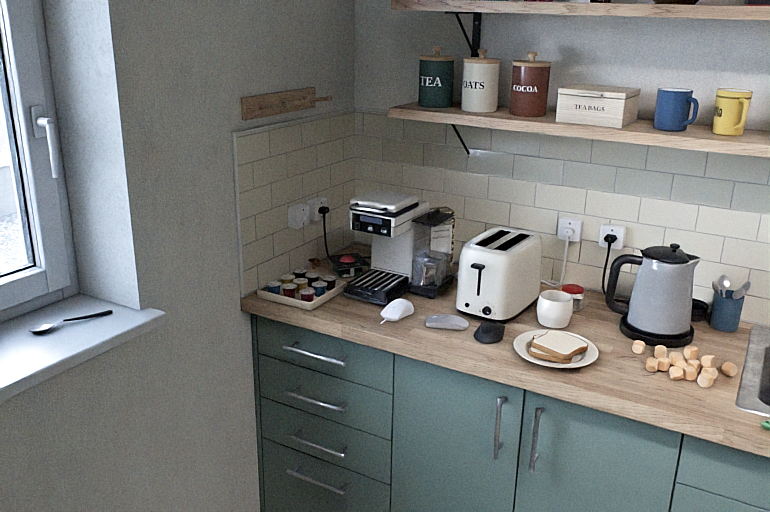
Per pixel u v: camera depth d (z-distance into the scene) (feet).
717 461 4.976
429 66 6.612
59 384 5.066
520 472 5.810
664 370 5.453
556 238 7.018
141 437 5.865
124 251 5.492
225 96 5.998
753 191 6.040
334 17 7.144
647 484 5.287
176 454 6.275
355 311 6.394
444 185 7.458
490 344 5.831
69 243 5.718
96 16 4.935
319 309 6.418
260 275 6.808
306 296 6.418
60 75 5.286
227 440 6.875
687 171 6.253
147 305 5.659
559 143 6.738
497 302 6.112
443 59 6.578
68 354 4.890
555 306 6.053
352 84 7.649
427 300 6.664
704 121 6.101
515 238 6.531
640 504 5.361
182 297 5.985
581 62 6.462
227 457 6.924
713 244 6.317
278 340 6.733
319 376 6.604
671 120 5.694
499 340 5.869
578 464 5.525
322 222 7.574
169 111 5.494
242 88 6.161
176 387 6.120
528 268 6.302
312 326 6.297
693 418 4.843
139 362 5.695
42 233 5.410
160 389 5.956
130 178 5.284
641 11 5.403
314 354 6.374
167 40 5.351
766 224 6.063
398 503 6.566
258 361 6.963
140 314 5.529
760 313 6.286
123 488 5.793
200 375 6.362
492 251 6.098
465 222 7.459
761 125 5.899
